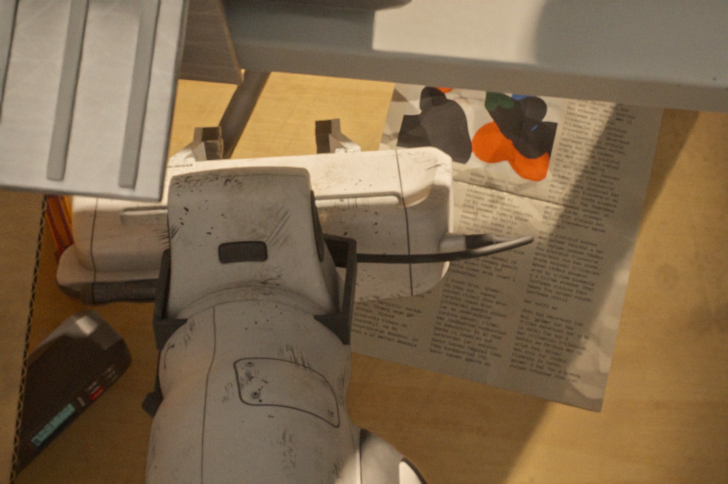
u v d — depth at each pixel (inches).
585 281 33.50
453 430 32.77
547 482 32.52
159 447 22.41
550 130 34.29
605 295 33.43
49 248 33.68
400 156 28.90
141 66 9.92
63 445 32.70
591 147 34.20
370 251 27.22
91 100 9.93
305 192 23.92
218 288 24.44
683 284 33.50
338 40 13.22
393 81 13.90
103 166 9.83
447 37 13.22
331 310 24.81
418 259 26.20
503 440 32.73
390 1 12.45
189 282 24.48
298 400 22.54
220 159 30.72
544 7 13.29
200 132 30.67
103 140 9.87
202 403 22.37
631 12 13.28
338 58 13.38
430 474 32.56
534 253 33.64
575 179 34.03
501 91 13.89
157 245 27.13
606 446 32.70
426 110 34.39
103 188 9.79
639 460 32.63
